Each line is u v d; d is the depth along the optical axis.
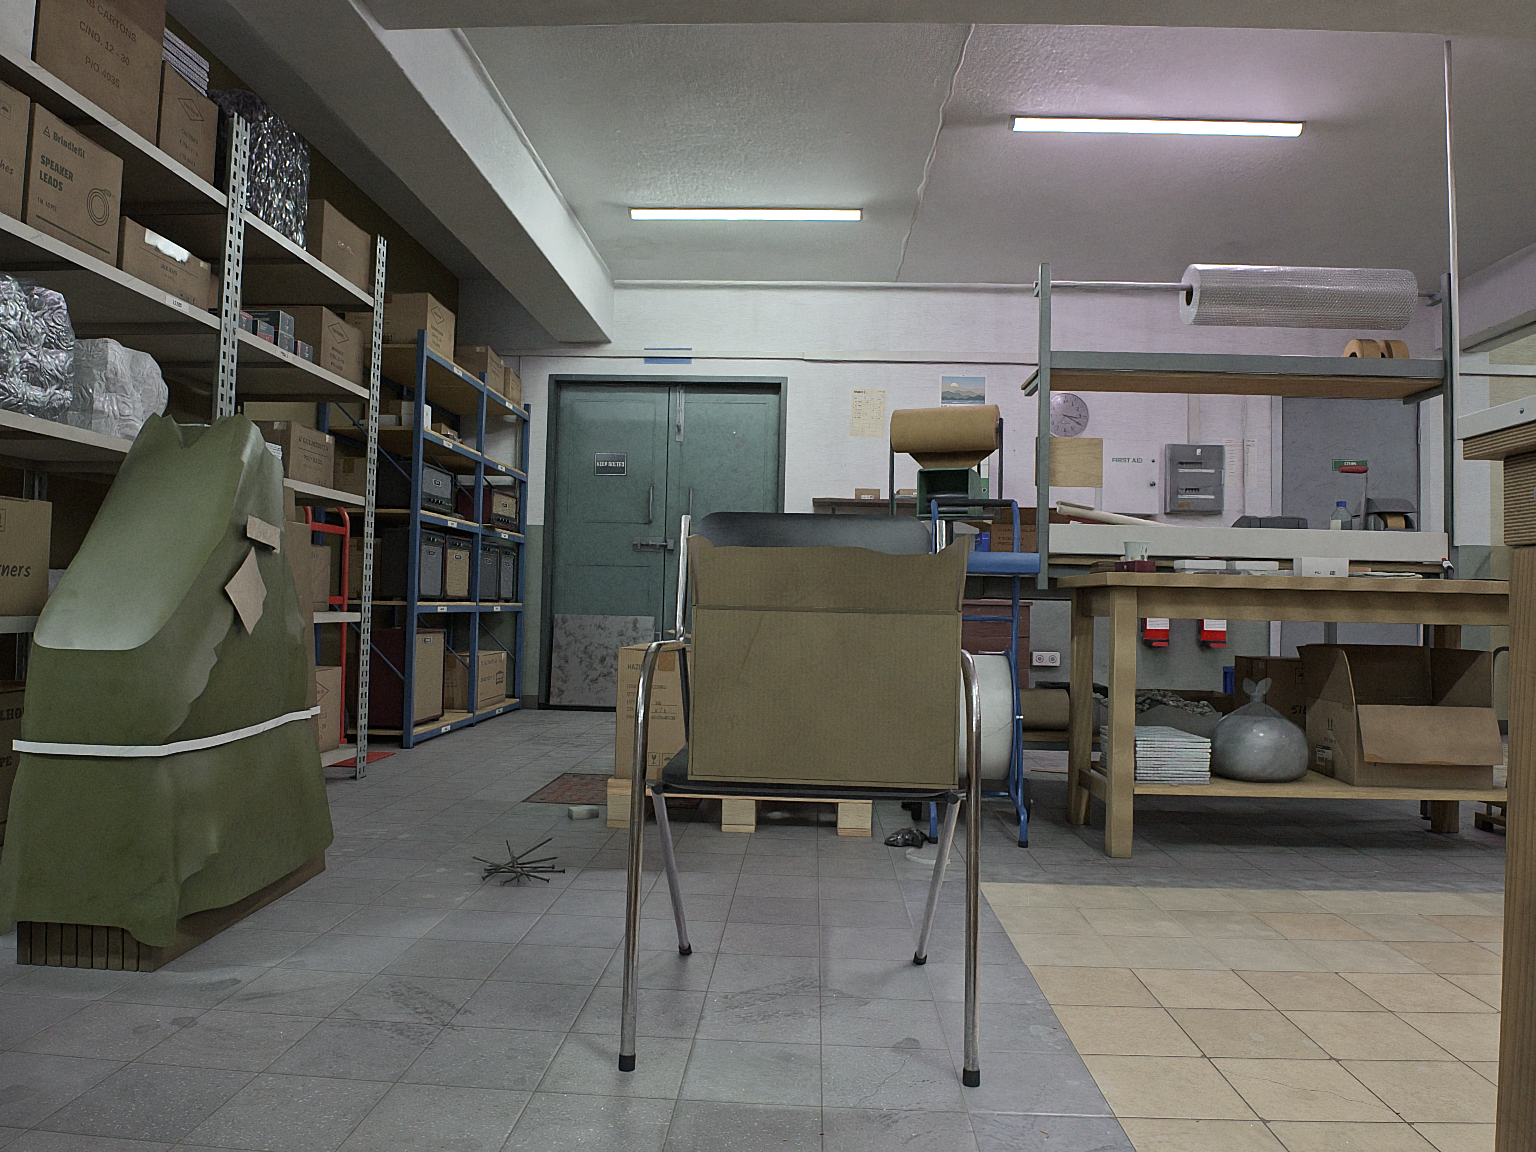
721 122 4.226
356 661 4.633
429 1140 1.258
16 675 2.804
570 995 1.752
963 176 4.698
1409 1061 1.529
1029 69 3.730
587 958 1.939
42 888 1.745
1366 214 4.949
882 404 6.258
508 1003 1.707
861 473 6.254
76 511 3.090
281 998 1.688
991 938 2.114
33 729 1.772
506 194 4.134
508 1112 1.337
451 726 5.064
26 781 1.765
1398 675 3.214
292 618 2.364
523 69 3.820
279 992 1.714
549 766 4.176
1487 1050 1.565
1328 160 4.375
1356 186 4.629
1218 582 2.783
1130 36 3.482
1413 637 6.057
